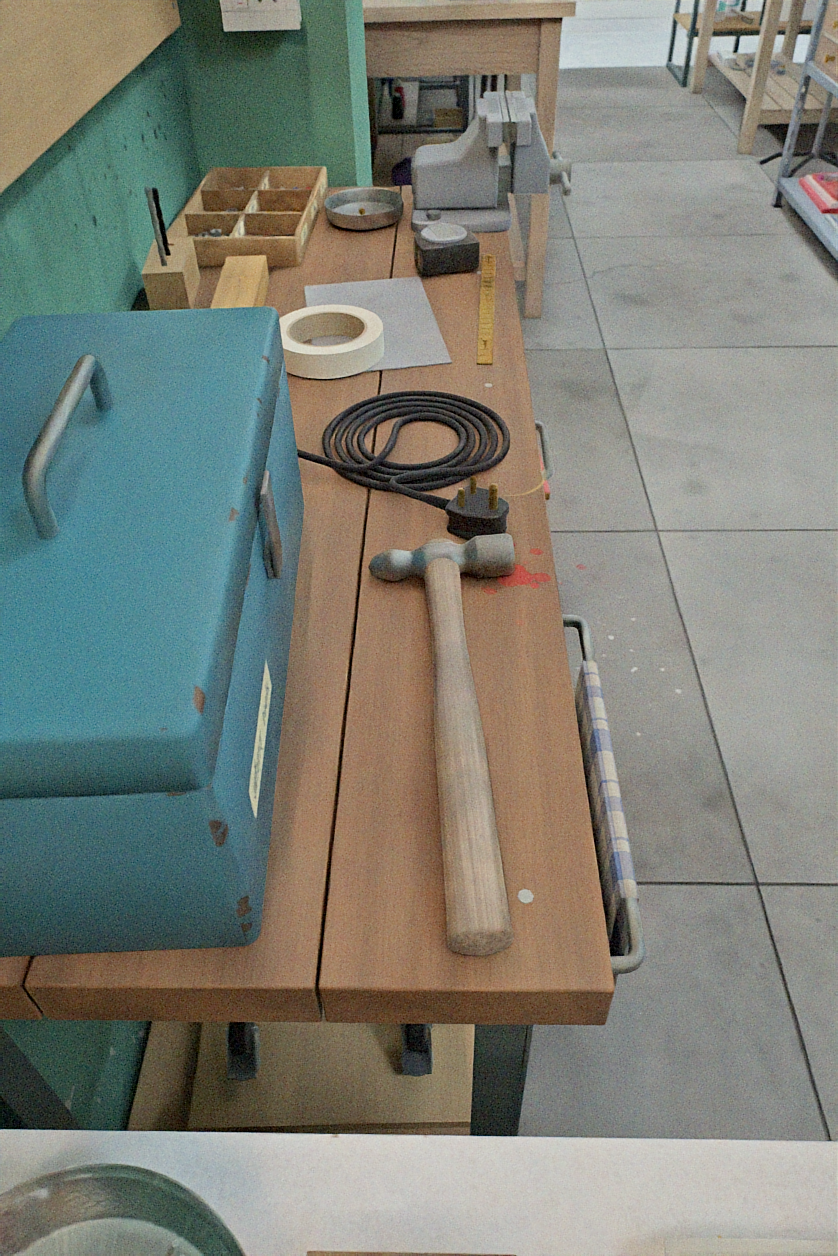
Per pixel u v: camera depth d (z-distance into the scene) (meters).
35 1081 0.680
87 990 0.441
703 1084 1.208
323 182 1.232
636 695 1.717
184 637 0.374
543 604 0.631
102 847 0.384
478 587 0.646
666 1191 0.378
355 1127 0.949
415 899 0.468
